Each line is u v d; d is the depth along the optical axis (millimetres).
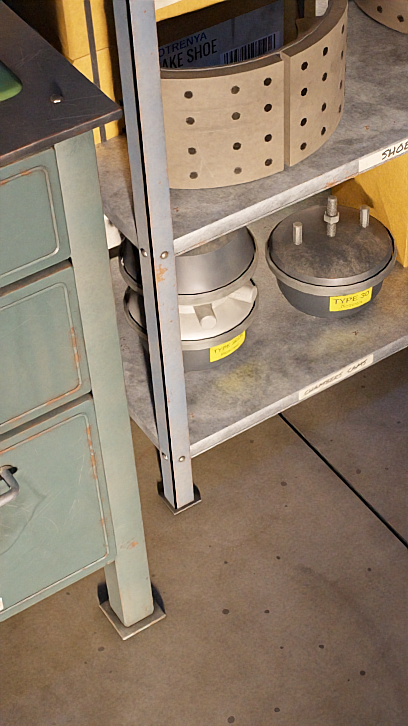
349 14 2056
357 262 2062
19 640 1870
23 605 1661
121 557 1753
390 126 1826
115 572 1779
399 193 2147
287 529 1993
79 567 1680
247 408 2005
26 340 1378
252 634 1859
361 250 2074
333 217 2072
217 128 1672
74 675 1824
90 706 1787
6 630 1884
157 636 1864
